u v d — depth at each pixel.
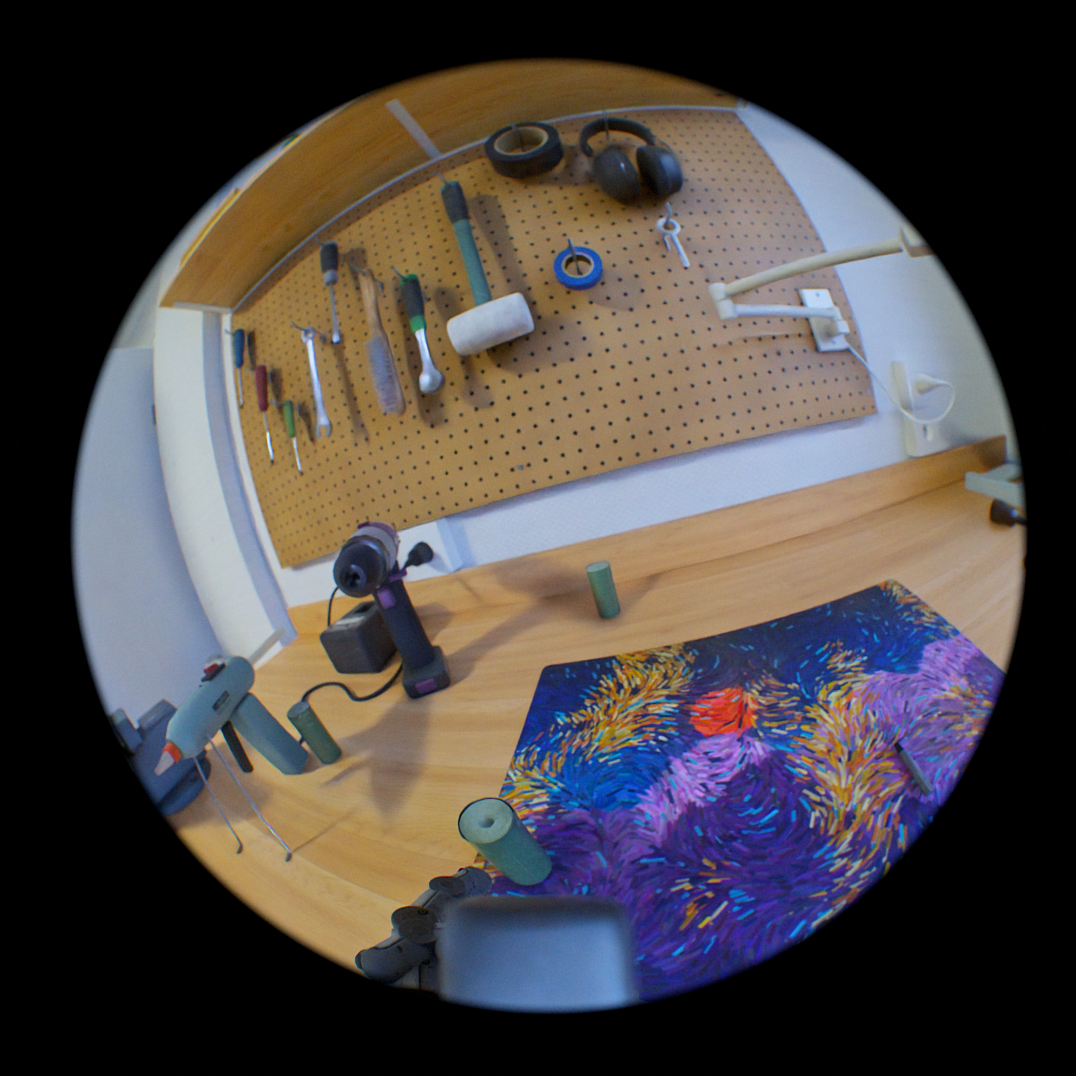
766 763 0.165
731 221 0.338
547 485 0.506
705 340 0.412
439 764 0.254
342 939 0.080
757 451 0.466
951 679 0.118
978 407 0.309
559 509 0.540
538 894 0.125
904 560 0.278
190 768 0.201
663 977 0.056
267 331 0.493
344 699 0.384
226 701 0.189
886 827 0.073
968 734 0.075
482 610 0.566
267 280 0.457
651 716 0.249
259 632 0.685
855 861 0.069
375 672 0.436
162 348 0.510
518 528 0.558
